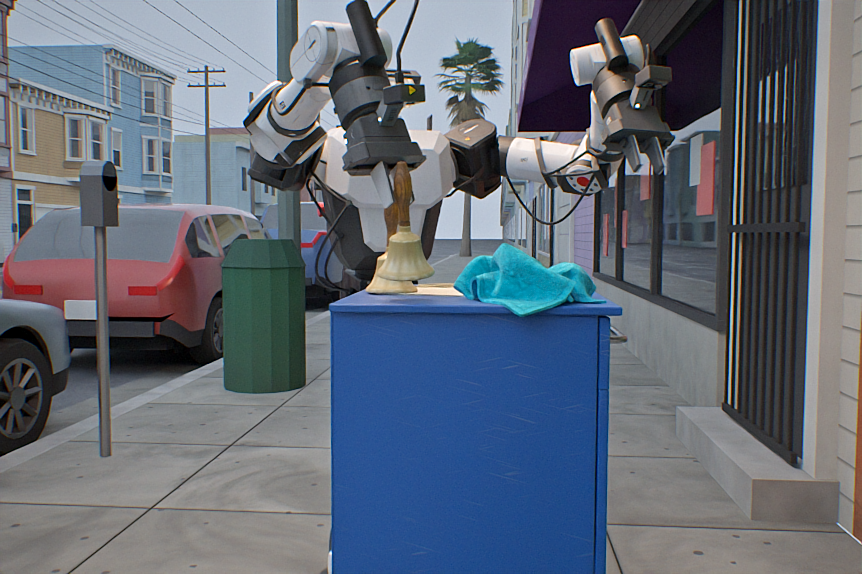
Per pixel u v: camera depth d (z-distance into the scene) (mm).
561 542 1048
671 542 2745
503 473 1049
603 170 1552
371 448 1063
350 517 1072
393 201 1065
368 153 1052
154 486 3336
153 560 2580
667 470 3585
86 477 3456
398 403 1055
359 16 1092
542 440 1041
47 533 2810
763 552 2661
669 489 3317
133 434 4200
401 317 1047
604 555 1044
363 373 1057
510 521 1052
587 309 1015
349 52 1102
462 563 1062
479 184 1738
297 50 1147
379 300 1098
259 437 4145
